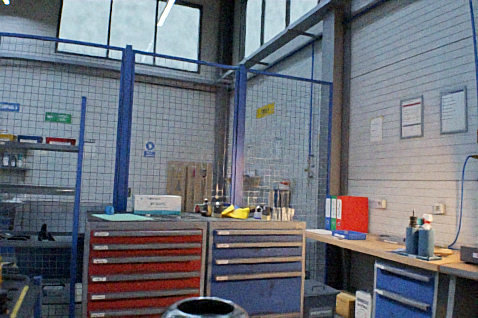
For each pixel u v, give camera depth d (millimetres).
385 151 3277
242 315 1345
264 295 2519
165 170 6690
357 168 3598
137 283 2221
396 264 2321
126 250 2206
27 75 5932
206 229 2390
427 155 2857
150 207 2705
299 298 2616
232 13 7087
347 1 3614
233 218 2657
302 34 4397
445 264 1974
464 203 2521
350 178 3683
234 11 7055
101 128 6325
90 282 2126
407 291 2219
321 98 3863
